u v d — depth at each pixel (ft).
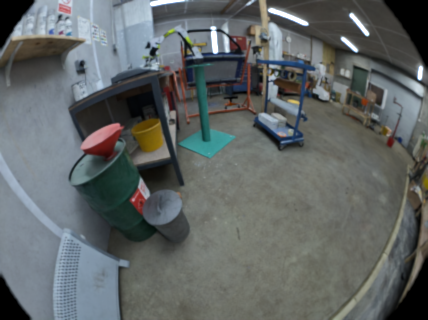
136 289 1.643
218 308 1.435
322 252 1.814
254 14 7.523
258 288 1.643
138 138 3.088
